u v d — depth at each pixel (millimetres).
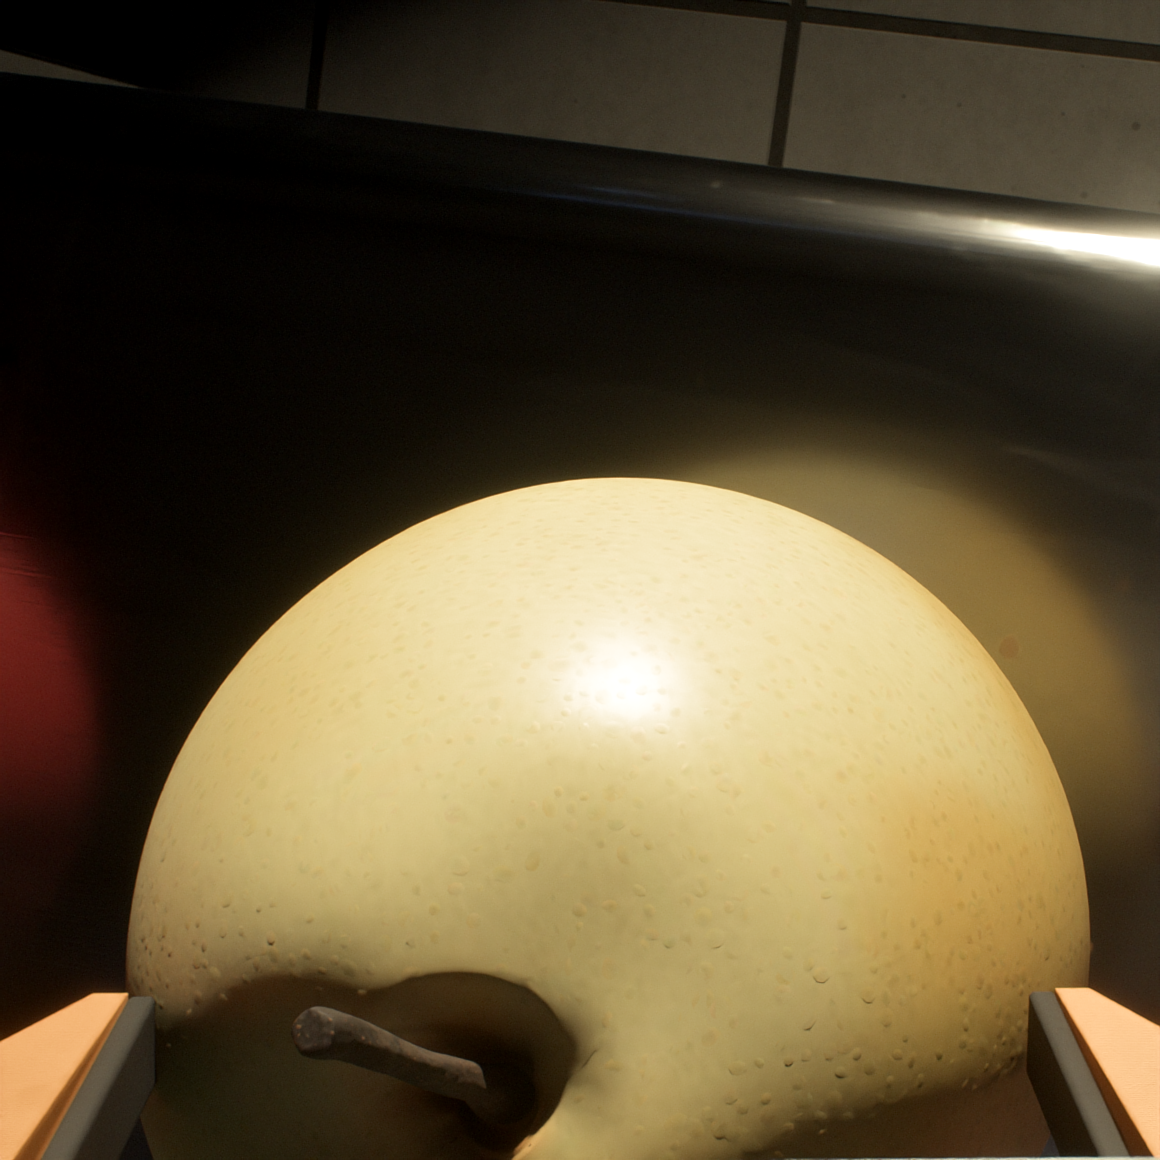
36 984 278
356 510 265
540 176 260
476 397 262
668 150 1170
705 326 256
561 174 260
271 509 267
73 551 272
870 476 254
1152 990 253
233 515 268
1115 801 252
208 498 269
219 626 270
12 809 277
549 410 260
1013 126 1137
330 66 1200
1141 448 248
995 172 1141
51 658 274
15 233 270
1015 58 1134
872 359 253
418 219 261
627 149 265
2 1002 279
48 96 272
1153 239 250
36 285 270
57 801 276
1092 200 1133
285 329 265
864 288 252
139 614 272
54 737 275
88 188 268
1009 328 250
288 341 265
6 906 278
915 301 251
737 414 256
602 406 259
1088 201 1133
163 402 269
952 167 1144
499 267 260
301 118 269
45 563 273
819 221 254
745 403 256
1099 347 248
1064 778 253
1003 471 251
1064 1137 183
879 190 257
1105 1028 189
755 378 255
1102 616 251
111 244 268
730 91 1162
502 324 260
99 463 271
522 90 1182
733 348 256
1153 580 249
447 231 260
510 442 261
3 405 272
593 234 258
